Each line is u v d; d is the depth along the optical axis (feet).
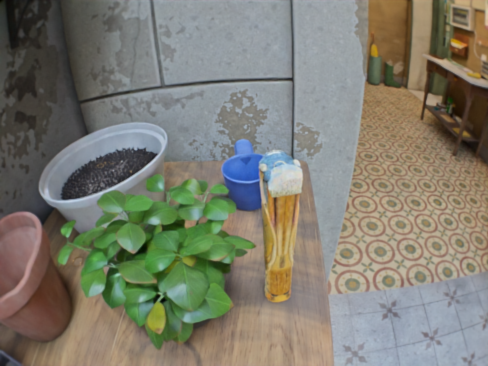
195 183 0.923
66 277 1.098
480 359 2.423
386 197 5.709
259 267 1.149
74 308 0.964
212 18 1.432
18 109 1.153
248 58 1.586
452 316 3.225
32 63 1.192
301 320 0.936
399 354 2.985
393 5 10.220
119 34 1.480
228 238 0.823
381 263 4.349
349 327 3.501
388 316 3.527
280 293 0.971
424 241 4.591
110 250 0.673
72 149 1.455
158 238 0.732
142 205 0.747
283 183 0.645
